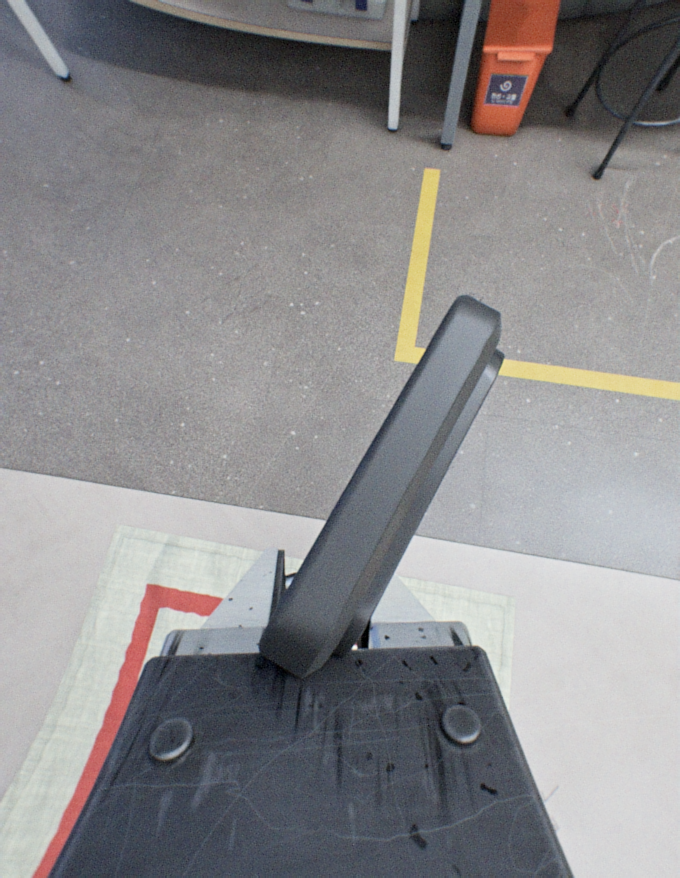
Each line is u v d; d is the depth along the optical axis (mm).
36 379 1362
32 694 435
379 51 1834
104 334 1412
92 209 1582
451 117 1544
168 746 72
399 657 90
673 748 415
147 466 1266
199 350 1388
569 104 1715
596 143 1649
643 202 1555
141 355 1385
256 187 1606
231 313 1431
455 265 1480
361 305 1434
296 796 68
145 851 64
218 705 80
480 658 90
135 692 83
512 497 1221
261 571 134
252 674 85
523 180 1599
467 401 96
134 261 1505
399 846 64
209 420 1309
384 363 1364
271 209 1571
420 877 62
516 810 68
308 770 71
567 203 1561
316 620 79
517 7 1482
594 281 1451
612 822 399
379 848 64
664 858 395
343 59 1823
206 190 1605
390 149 1659
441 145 1652
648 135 1651
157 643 446
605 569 464
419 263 1485
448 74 1785
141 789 69
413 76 1786
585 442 1270
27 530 486
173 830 66
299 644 80
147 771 71
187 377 1357
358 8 1520
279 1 1572
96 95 1758
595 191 1576
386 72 1796
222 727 77
